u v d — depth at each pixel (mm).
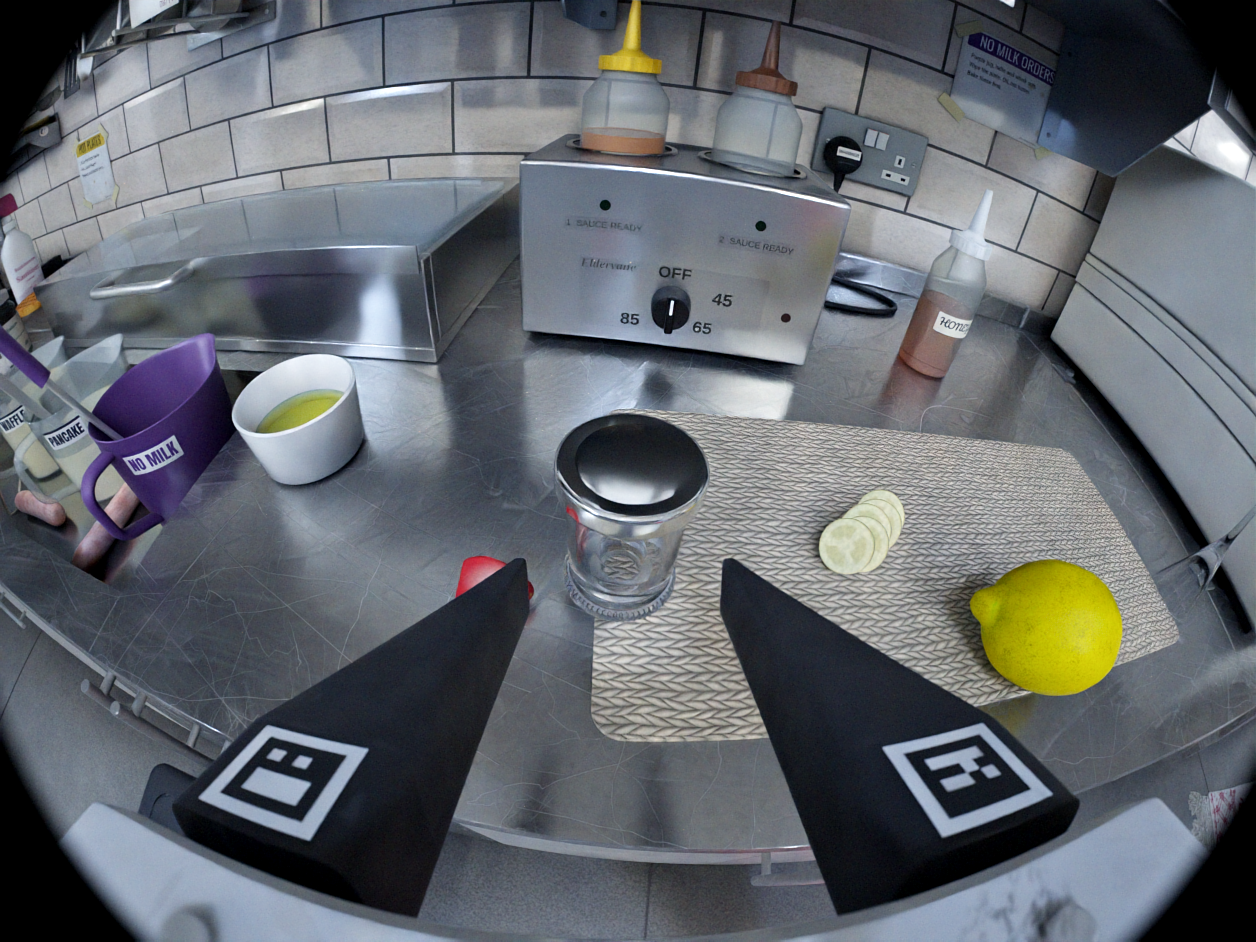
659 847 164
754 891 750
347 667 76
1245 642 218
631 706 207
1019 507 325
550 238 363
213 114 479
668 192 333
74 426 260
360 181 536
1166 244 349
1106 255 462
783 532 290
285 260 323
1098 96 337
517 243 566
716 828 171
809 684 77
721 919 705
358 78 480
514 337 431
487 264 474
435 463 310
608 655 225
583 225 354
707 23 439
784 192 324
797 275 367
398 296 350
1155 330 387
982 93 432
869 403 411
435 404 353
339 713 61
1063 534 307
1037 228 537
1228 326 271
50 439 245
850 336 503
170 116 462
